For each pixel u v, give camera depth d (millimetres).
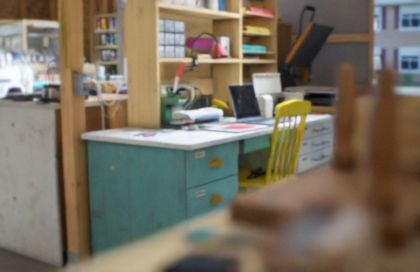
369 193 520
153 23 2781
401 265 466
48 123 2772
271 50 3888
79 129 2687
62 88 2661
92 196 2715
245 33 3572
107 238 2689
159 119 2852
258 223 582
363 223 354
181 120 2864
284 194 622
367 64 4444
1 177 3088
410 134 787
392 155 508
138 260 488
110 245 2683
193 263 439
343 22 4517
